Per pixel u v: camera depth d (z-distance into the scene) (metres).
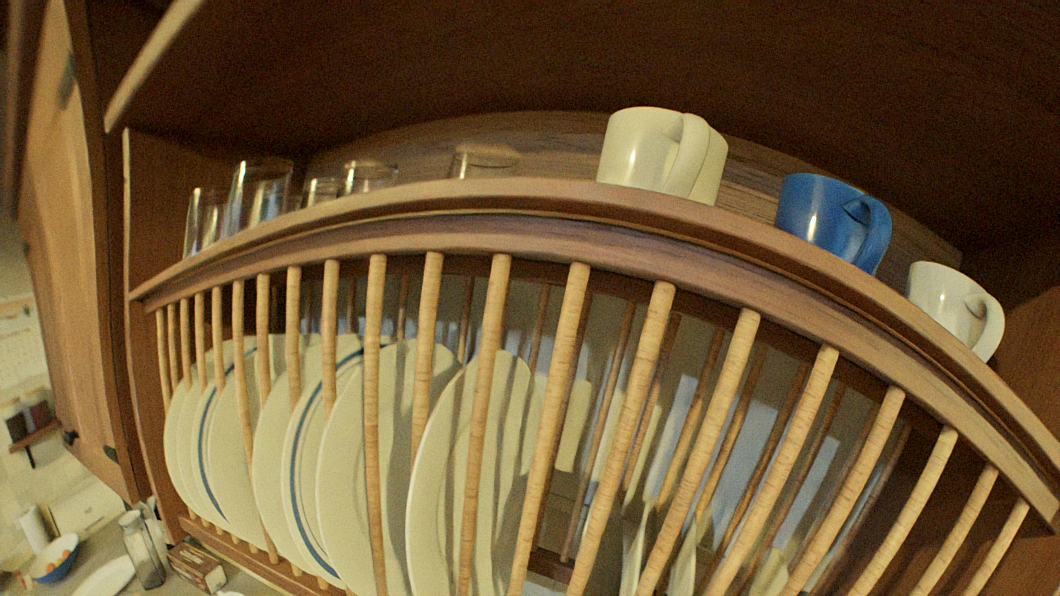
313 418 0.268
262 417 0.252
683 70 0.088
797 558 0.366
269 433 0.267
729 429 0.323
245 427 0.280
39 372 0.481
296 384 0.238
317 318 0.467
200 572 0.854
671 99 0.133
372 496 0.273
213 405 0.289
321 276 0.336
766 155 0.165
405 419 0.338
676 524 0.206
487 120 0.215
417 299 0.415
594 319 0.374
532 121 0.210
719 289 0.125
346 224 0.161
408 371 0.305
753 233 0.090
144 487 0.383
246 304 0.366
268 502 0.289
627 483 0.393
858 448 0.277
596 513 0.221
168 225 0.168
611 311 0.362
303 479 0.280
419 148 0.251
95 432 0.327
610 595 0.439
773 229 0.085
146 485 0.386
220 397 0.264
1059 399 0.068
